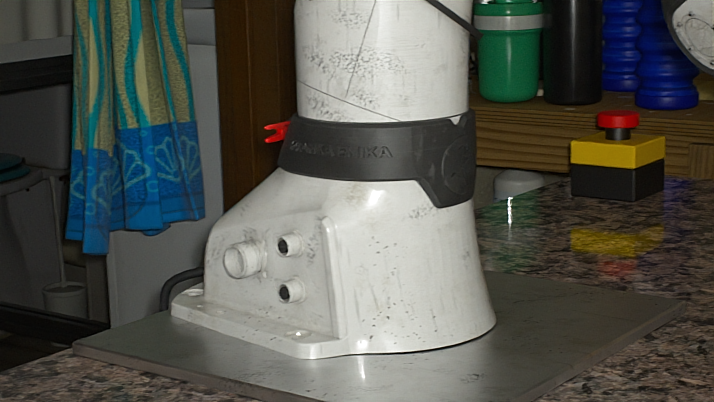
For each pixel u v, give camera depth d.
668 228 1.200
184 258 2.111
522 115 1.694
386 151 0.837
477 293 0.885
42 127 3.591
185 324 0.924
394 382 0.799
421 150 0.842
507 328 0.896
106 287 3.605
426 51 0.837
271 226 0.886
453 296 0.866
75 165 1.900
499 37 1.717
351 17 0.829
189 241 2.098
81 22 1.785
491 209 1.296
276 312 0.897
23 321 2.962
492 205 1.313
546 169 1.726
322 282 0.859
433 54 0.839
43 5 2.278
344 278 0.846
